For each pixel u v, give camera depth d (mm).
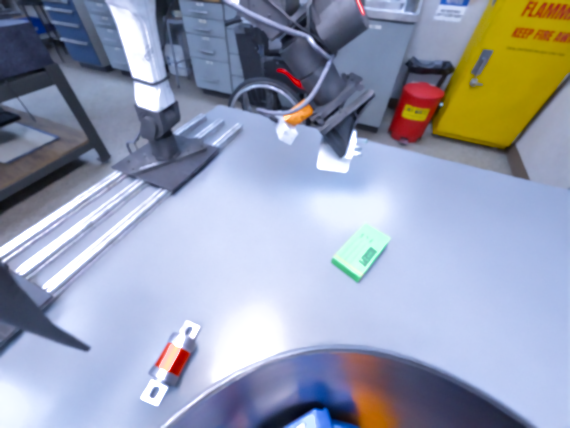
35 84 1352
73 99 1534
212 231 517
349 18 303
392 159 714
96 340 370
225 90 2553
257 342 374
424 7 2059
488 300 429
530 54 1642
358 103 383
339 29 315
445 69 2039
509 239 523
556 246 513
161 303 411
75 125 2248
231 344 371
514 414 148
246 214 553
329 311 409
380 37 1733
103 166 1847
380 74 1883
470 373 353
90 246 484
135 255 473
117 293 421
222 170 659
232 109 908
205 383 337
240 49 1583
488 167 1964
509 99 1839
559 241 522
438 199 602
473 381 347
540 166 1652
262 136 783
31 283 402
